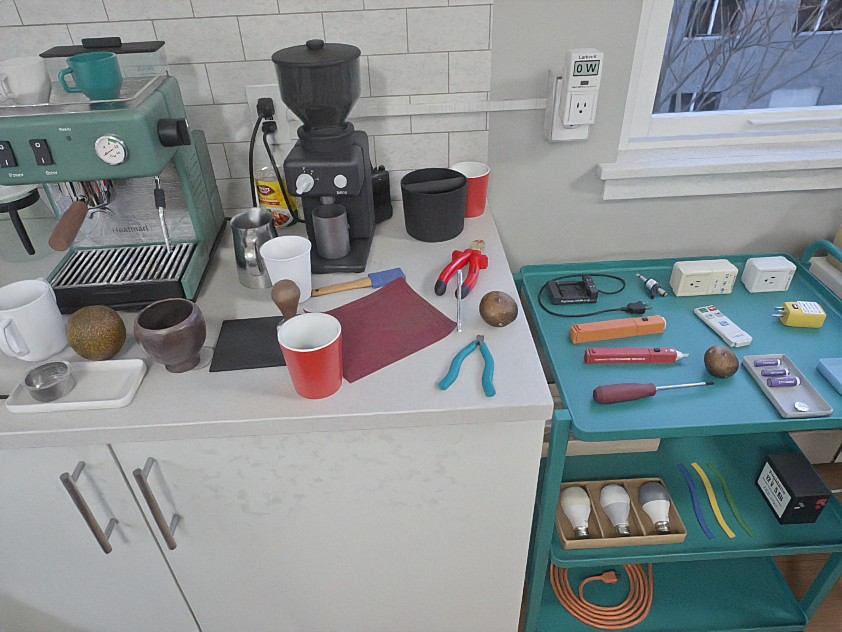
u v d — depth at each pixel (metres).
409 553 0.970
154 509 0.809
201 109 1.140
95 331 0.792
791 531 1.141
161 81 0.907
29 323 0.819
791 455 1.177
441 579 1.019
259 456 0.819
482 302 0.878
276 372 0.823
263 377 0.815
